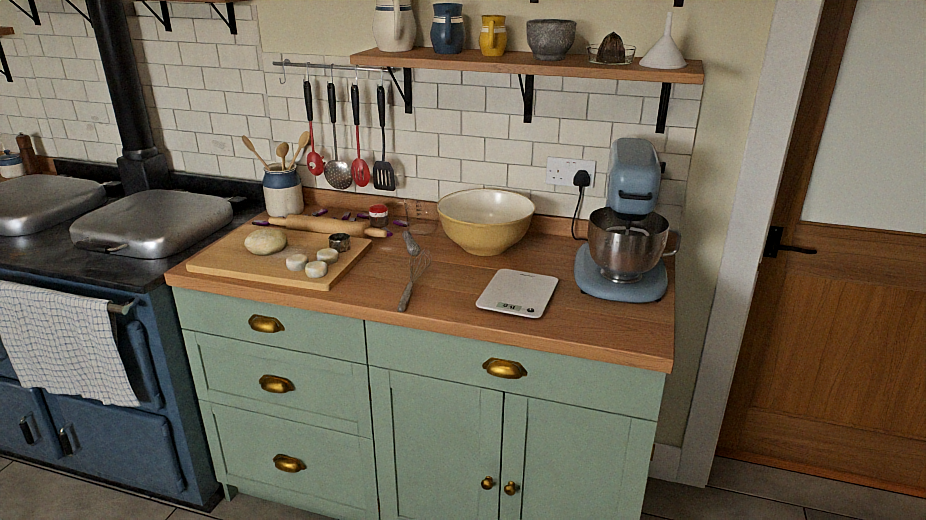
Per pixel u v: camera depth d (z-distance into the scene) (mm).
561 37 1567
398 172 2045
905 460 2191
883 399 2132
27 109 2409
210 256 1763
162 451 1918
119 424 1925
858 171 1861
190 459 1951
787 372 2195
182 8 2024
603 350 1406
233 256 1764
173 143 2269
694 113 1698
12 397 2039
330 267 1706
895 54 1710
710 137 1723
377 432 1755
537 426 1585
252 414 1883
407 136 1981
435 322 1513
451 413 1654
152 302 1701
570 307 1563
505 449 1639
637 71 1490
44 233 1967
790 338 2138
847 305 2033
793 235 1977
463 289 1644
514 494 1699
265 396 1844
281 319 1679
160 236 1797
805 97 1801
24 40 2270
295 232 1919
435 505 1826
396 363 1624
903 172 1827
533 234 1970
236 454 2004
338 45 1931
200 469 2002
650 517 2099
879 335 2043
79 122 2360
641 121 1754
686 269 1906
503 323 1493
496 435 1628
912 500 2172
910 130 1776
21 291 1704
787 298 2082
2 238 1931
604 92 1745
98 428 1968
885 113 1776
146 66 2162
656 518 2096
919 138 1778
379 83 1933
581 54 1723
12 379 2056
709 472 2200
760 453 2353
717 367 1996
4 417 2106
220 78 2095
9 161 2412
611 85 1731
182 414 1882
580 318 1516
